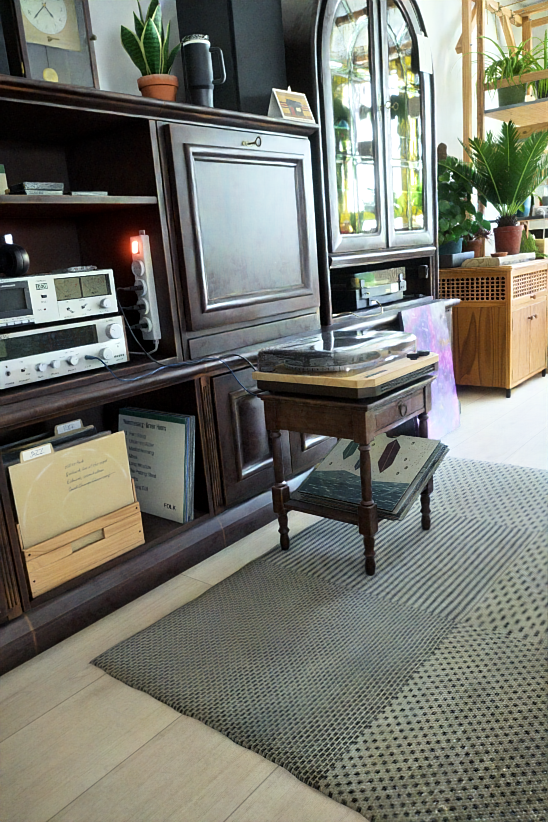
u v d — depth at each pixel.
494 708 1.238
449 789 1.065
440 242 3.568
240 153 1.989
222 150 1.927
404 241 2.896
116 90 2.158
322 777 1.110
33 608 1.552
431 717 1.228
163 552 1.830
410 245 3.220
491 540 1.913
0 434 1.936
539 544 1.865
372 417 1.666
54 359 1.633
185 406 1.945
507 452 2.679
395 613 1.579
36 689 1.412
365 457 1.680
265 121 2.058
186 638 1.545
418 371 1.797
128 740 1.240
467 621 1.523
